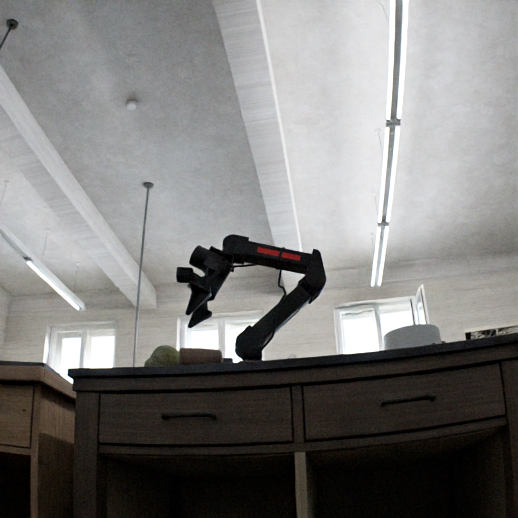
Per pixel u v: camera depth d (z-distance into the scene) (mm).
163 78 4246
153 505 1471
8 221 6117
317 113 4689
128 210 6022
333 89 4416
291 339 7316
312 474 1295
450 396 1048
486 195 5879
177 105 4548
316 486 1506
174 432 1106
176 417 1087
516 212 6218
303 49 4010
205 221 6288
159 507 1519
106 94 4364
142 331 7718
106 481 1121
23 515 1725
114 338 7874
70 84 4213
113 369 1175
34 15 3482
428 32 3796
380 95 4473
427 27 3750
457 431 1015
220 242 6742
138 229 6404
